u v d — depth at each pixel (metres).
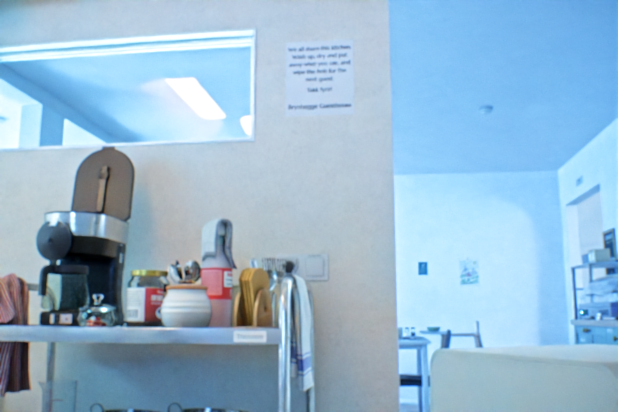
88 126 5.269
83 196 2.072
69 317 1.742
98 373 2.099
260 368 2.035
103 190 2.064
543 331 6.934
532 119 5.322
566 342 6.882
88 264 1.937
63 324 1.742
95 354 2.112
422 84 4.516
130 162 2.104
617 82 4.456
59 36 2.341
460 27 3.613
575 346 1.308
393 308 2.015
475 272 7.138
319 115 2.157
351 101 2.150
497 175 7.296
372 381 1.983
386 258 2.045
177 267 1.888
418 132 5.705
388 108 2.131
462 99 4.830
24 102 4.504
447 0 3.300
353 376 1.994
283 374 1.467
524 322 6.977
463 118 5.298
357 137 2.127
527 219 7.167
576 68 4.207
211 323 1.740
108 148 2.127
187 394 2.050
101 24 2.326
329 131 2.143
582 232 7.064
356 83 2.160
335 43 2.194
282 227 2.106
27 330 1.564
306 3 2.235
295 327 1.599
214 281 1.757
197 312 1.580
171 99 4.813
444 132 5.705
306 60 2.196
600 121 5.370
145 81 4.437
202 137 5.845
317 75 2.182
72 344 2.128
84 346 2.121
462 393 1.205
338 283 2.050
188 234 2.143
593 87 4.560
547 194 7.186
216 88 4.586
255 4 2.260
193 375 2.058
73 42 2.328
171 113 5.147
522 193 7.224
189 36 2.289
